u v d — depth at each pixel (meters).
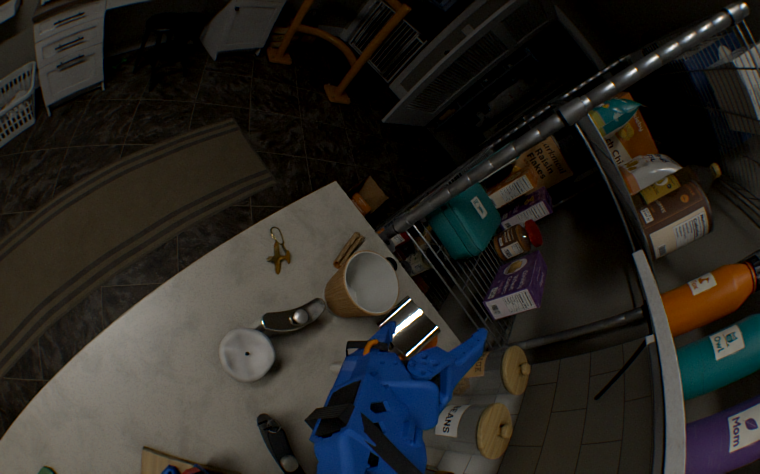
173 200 1.085
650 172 0.447
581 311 0.566
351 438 0.097
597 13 1.256
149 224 0.970
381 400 0.124
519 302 0.572
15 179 0.379
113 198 0.858
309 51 2.277
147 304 0.278
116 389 0.203
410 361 0.157
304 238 0.486
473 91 2.902
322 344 0.431
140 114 1.036
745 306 0.156
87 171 0.764
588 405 0.343
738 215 0.241
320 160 1.811
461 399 0.571
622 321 0.394
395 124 2.634
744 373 0.071
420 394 0.137
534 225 0.725
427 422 0.146
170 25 0.853
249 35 1.507
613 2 0.874
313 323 0.436
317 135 1.885
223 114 1.430
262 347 0.306
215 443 0.263
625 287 0.493
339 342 0.451
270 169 1.530
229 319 0.352
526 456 0.348
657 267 0.436
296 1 1.834
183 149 1.188
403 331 0.490
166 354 0.273
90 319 0.650
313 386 0.392
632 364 0.328
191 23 1.234
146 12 0.838
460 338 0.889
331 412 0.110
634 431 0.229
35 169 0.497
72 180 0.692
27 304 0.398
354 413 0.105
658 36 0.687
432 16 3.466
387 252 0.602
